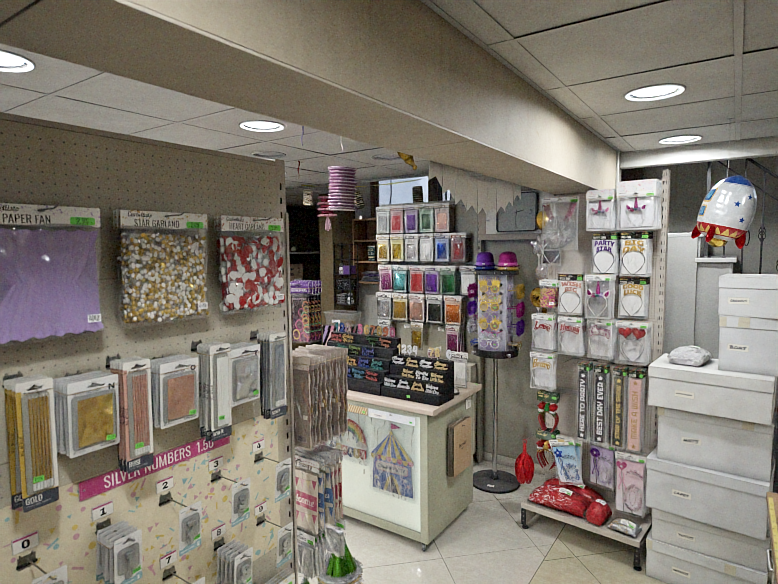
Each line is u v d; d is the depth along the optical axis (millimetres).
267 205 1750
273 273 1680
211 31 836
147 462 1313
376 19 1206
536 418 4146
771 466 2678
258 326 1738
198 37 832
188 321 1514
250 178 1685
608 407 3294
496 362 3916
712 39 1660
